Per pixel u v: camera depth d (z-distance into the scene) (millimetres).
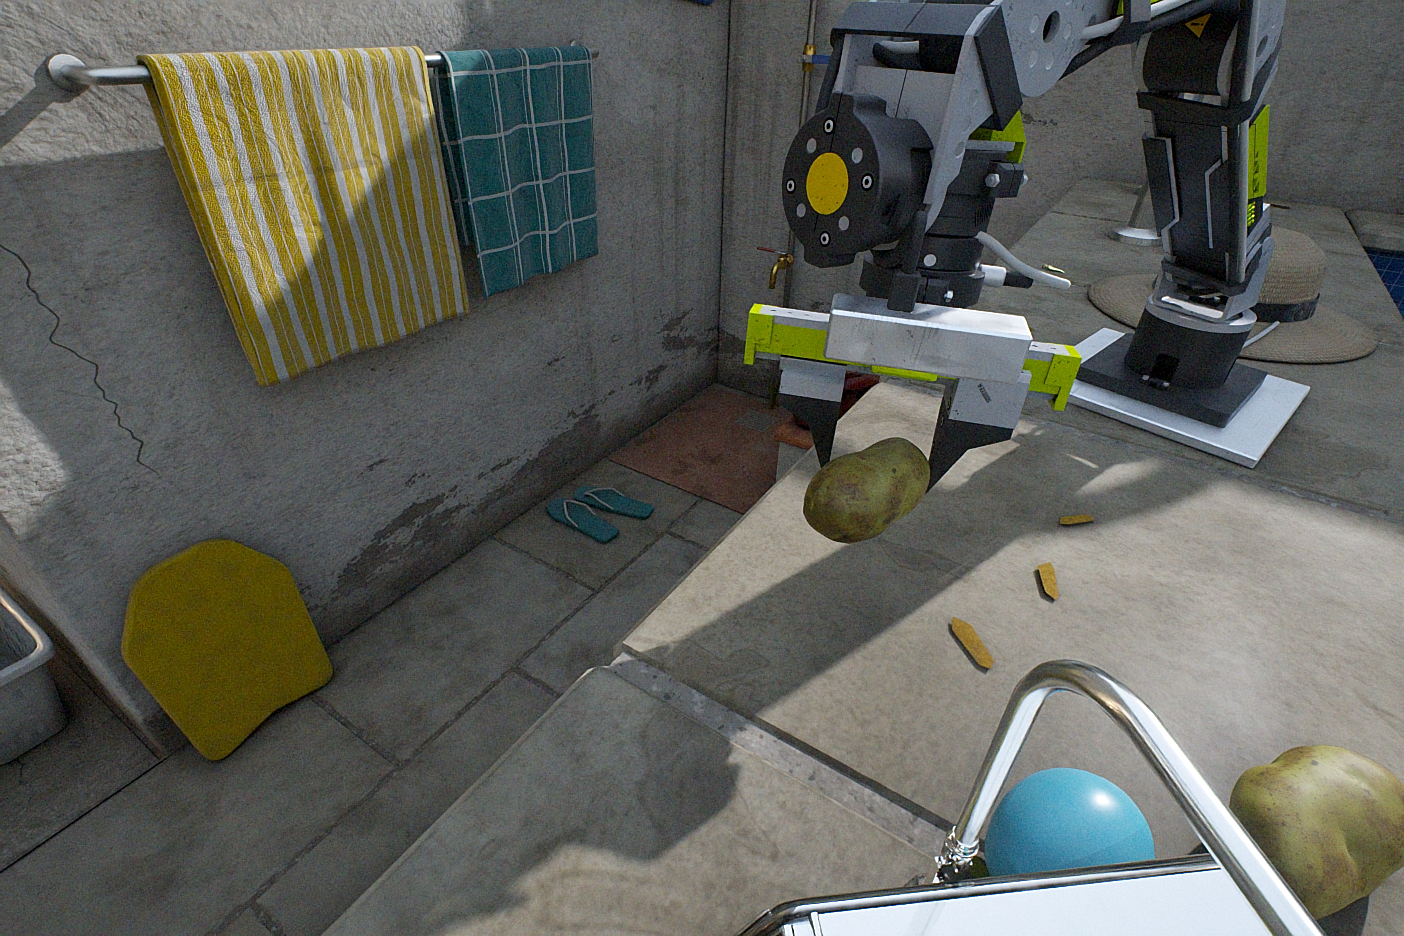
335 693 1467
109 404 1073
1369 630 456
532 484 1998
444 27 1331
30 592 1287
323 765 1329
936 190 307
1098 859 275
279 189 1090
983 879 149
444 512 1744
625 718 385
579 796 347
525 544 1885
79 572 1113
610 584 1762
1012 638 443
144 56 910
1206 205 555
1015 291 999
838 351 327
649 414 2412
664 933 297
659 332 2299
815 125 310
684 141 2076
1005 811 300
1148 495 580
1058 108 1716
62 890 1134
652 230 2087
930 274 356
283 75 1044
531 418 1904
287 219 1114
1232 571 502
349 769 1324
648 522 1978
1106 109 1665
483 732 1397
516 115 1433
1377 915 310
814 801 348
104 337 1040
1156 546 524
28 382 983
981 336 307
